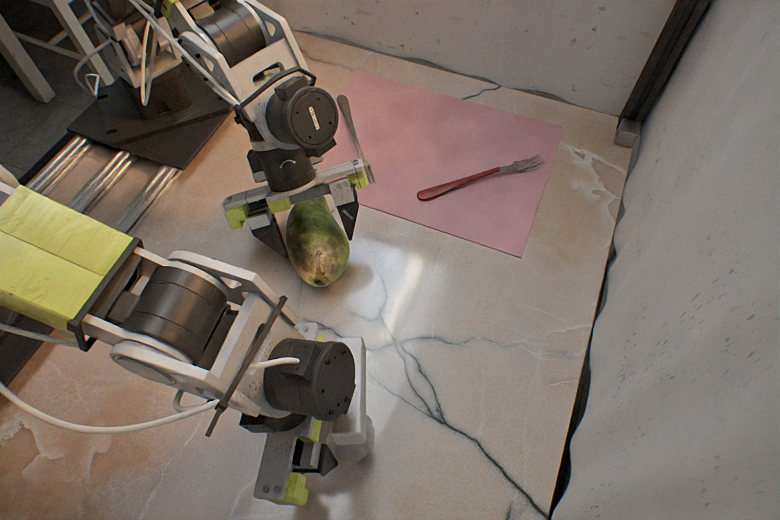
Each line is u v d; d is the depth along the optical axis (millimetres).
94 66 1662
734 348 288
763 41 414
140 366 329
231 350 347
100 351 615
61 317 317
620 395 450
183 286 346
